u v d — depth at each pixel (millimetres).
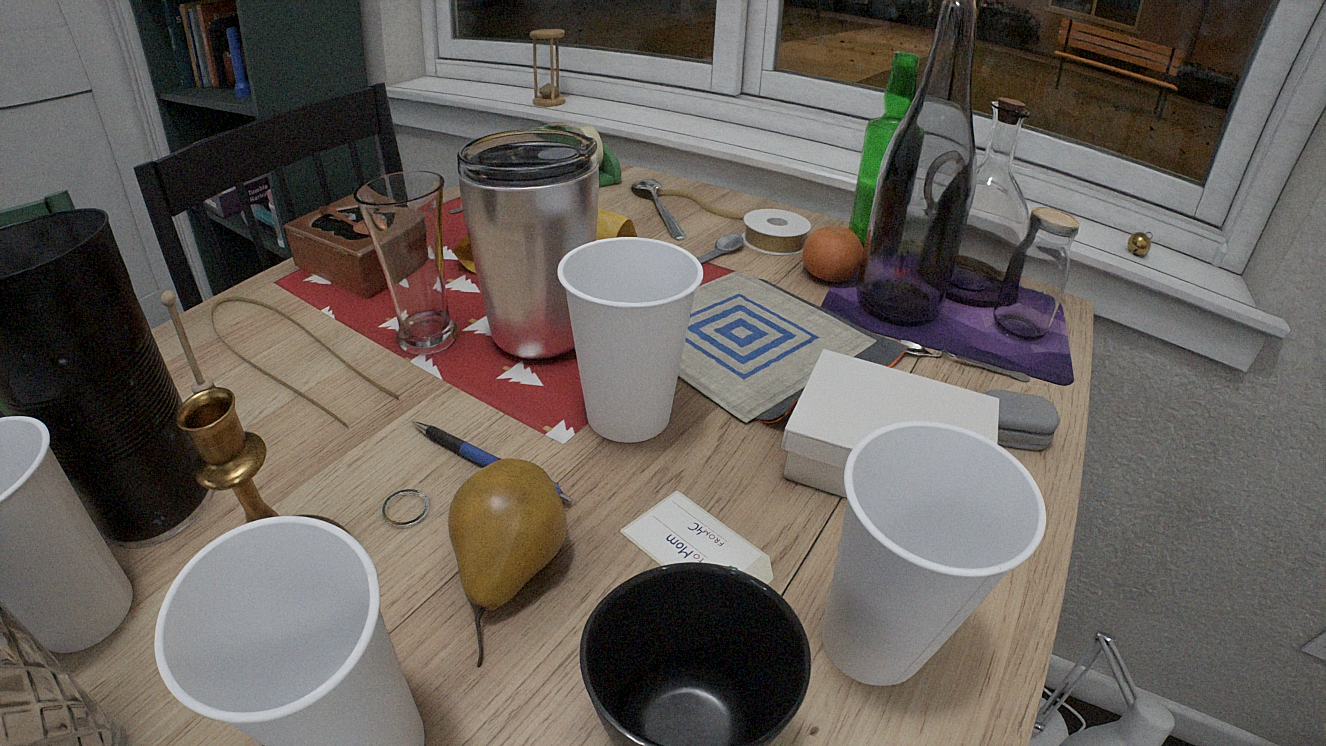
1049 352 565
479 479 334
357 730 199
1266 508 656
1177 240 678
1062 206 751
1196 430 678
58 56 1150
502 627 325
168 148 1424
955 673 306
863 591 263
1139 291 646
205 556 206
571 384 500
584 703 292
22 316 236
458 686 293
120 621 286
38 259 294
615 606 253
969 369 538
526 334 497
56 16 1124
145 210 1478
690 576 268
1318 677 703
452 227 734
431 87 1167
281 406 460
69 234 300
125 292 294
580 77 1066
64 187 1265
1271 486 642
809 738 279
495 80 1171
